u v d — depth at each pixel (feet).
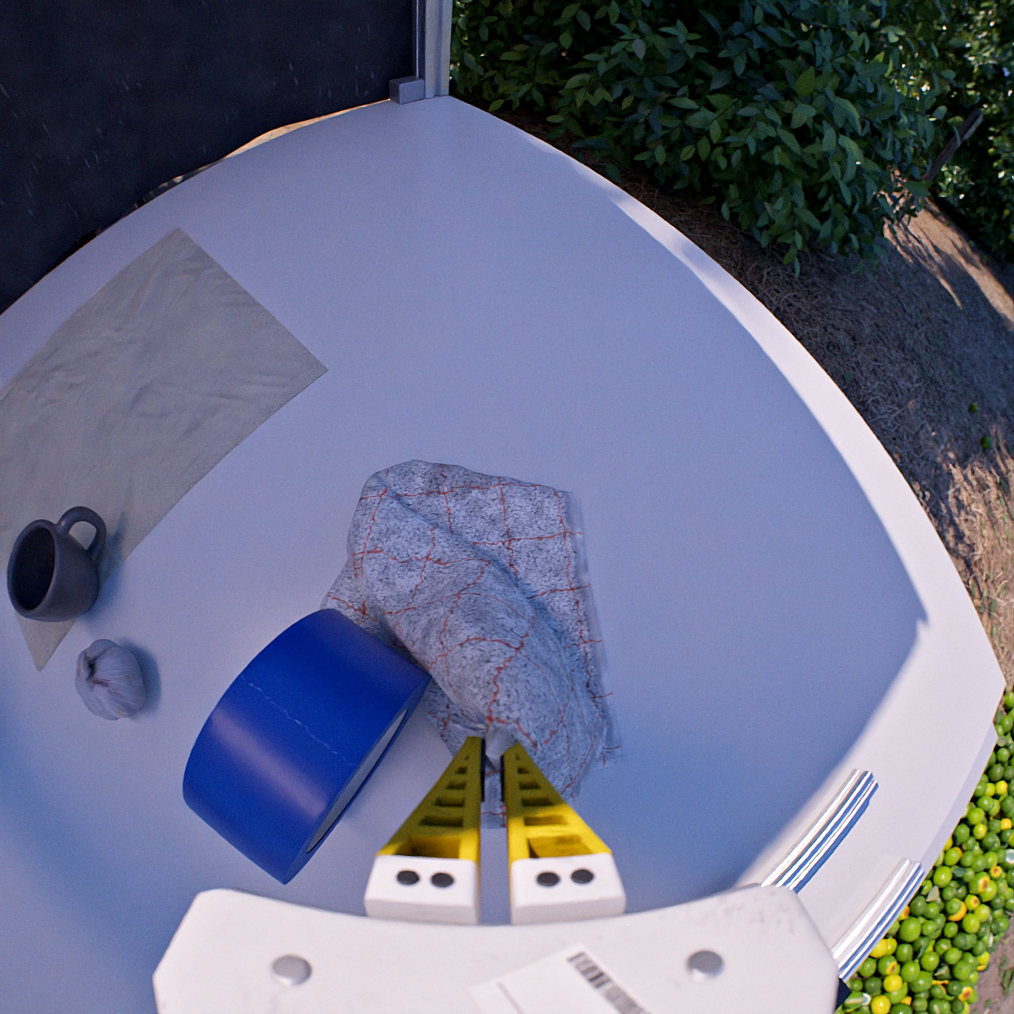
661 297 1.148
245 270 1.068
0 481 0.777
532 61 4.622
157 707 0.694
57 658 0.676
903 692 0.846
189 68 0.854
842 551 0.954
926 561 0.980
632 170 5.419
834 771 0.774
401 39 1.270
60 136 0.715
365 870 0.651
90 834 0.554
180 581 0.786
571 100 4.712
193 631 0.758
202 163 1.276
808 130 3.339
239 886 0.594
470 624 0.553
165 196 1.217
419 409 0.957
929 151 2.698
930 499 4.060
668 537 0.918
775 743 0.793
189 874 0.580
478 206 1.217
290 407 0.933
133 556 0.786
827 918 0.638
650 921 0.164
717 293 1.190
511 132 1.438
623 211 1.283
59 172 0.827
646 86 3.375
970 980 1.540
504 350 1.027
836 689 0.840
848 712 0.823
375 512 0.738
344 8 0.978
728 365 1.093
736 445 1.011
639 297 1.136
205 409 0.911
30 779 0.557
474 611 0.579
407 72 1.467
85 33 0.511
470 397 0.977
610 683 0.801
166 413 0.899
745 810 0.742
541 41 4.131
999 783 2.610
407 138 1.372
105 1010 0.374
